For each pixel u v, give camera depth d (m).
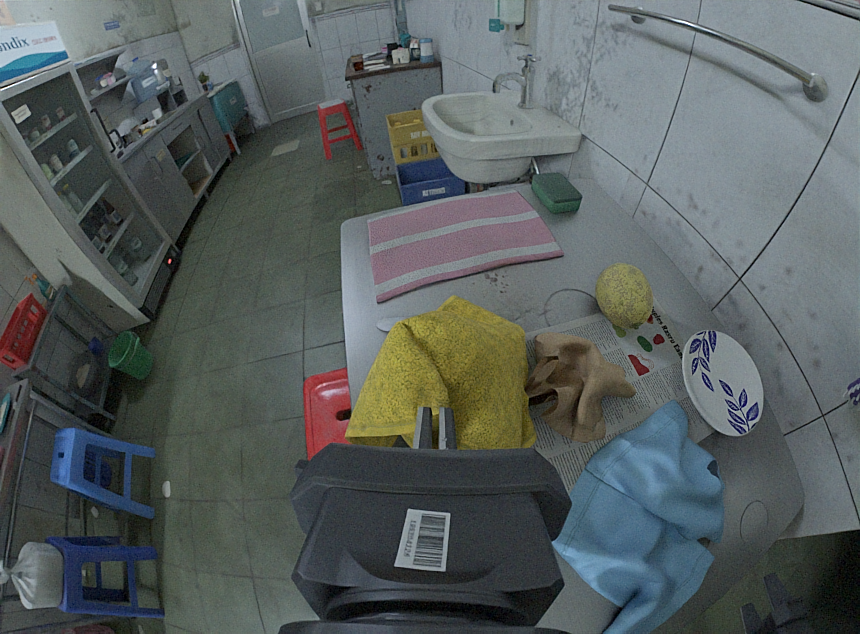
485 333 0.255
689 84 0.299
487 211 0.516
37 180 0.425
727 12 0.166
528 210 0.512
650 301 0.313
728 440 0.250
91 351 0.973
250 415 1.021
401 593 0.053
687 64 0.284
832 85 0.088
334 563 0.064
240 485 0.846
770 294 0.274
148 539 0.620
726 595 0.437
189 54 2.095
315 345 1.216
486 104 0.811
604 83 0.476
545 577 0.061
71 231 0.690
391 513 0.086
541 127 0.609
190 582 0.558
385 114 1.662
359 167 2.165
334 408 0.612
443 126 0.621
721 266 0.357
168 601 0.465
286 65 2.817
